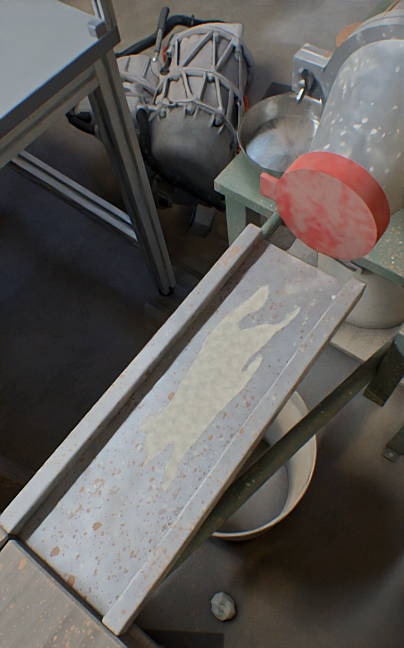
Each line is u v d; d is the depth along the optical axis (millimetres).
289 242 1394
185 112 1249
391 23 417
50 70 691
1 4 779
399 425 1067
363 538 1048
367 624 977
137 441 398
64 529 373
